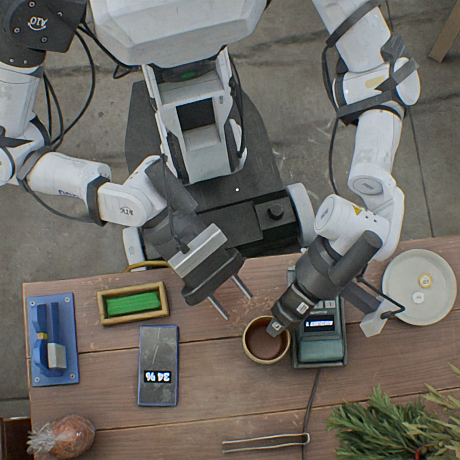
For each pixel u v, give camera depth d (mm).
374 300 1089
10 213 2279
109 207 1068
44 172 1116
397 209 1042
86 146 2329
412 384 1242
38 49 1023
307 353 1195
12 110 1070
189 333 1268
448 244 1300
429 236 2245
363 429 812
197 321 1273
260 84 2374
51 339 1210
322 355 1195
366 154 1066
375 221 1018
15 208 2283
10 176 1114
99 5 959
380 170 1053
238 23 1019
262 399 1240
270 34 2418
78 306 1281
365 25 1049
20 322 2195
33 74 1038
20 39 961
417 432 527
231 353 1259
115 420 1234
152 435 1227
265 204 2055
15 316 2200
